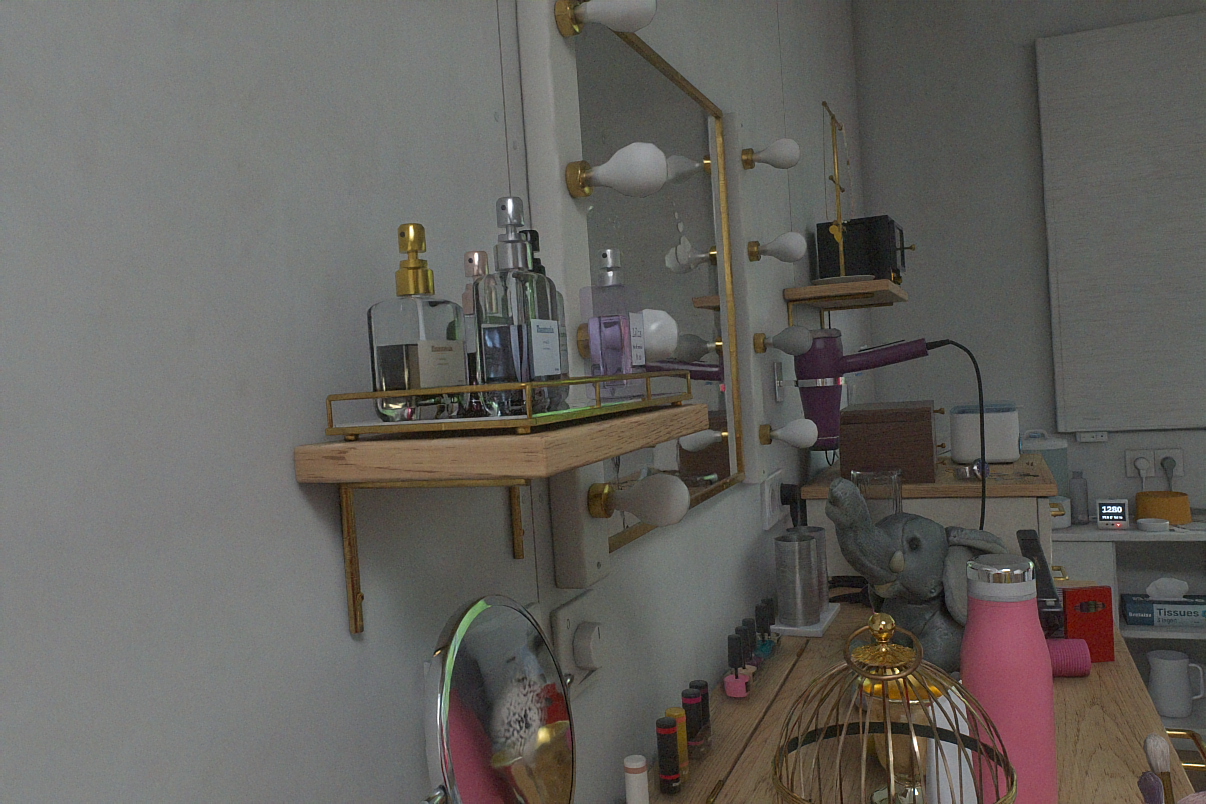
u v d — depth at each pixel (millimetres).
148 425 410
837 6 2706
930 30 2965
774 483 1539
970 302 2962
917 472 1676
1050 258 2830
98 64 395
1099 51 2753
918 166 3000
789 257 1333
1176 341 2717
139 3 416
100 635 382
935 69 2965
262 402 475
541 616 753
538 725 569
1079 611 1140
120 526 394
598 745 844
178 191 432
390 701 562
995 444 1859
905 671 457
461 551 645
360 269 556
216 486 444
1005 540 1607
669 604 1046
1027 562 755
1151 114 2711
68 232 378
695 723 932
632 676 931
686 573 1109
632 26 749
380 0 589
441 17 657
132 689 395
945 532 1026
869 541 985
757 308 1531
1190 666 2620
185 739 419
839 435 1611
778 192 1745
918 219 3009
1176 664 2596
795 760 469
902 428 1682
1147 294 2739
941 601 1004
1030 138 2872
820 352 1571
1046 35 2840
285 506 487
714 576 1218
